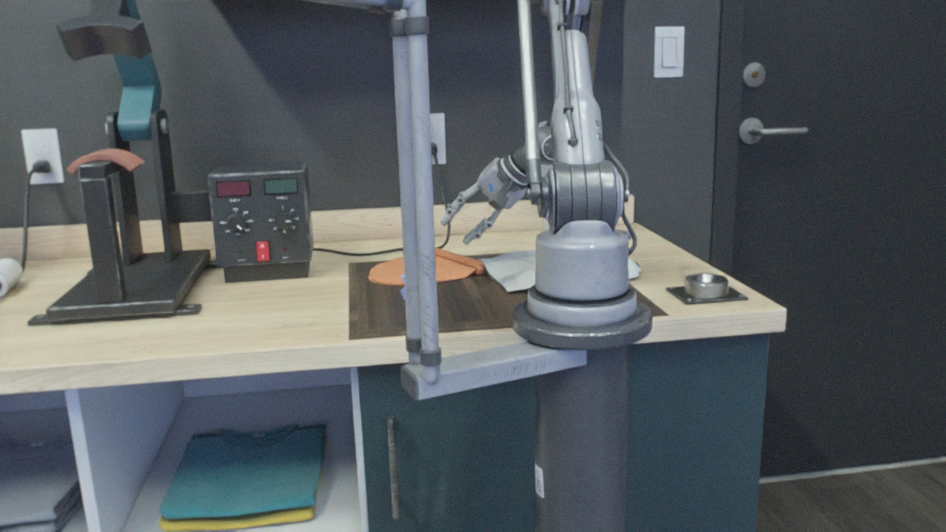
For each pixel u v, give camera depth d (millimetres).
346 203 1845
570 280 906
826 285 2174
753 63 1985
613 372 937
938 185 2154
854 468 2336
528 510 1311
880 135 2093
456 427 1256
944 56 2068
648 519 1351
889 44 2037
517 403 1262
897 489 2217
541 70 1841
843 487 2237
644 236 1795
